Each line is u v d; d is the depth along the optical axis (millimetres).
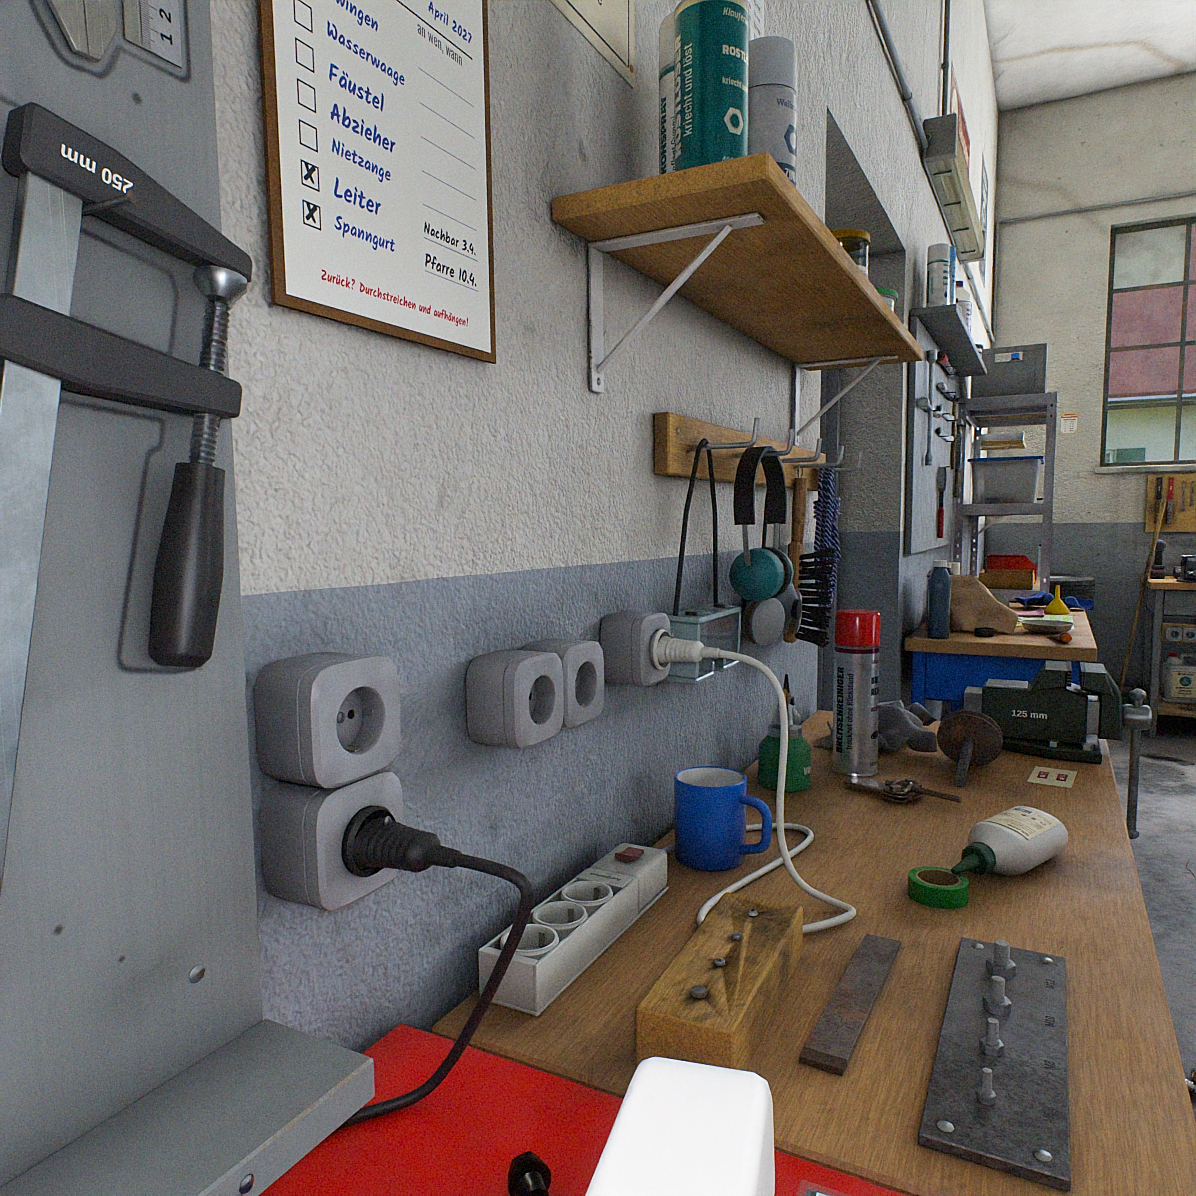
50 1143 373
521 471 739
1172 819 3580
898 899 836
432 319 612
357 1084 427
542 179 749
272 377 501
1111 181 5203
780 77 862
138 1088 408
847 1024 622
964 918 795
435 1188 454
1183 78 4994
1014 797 1137
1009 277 5505
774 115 865
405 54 577
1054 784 1187
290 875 493
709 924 693
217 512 404
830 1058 583
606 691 893
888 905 824
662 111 833
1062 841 917
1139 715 1302
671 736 1053
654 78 946
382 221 564
